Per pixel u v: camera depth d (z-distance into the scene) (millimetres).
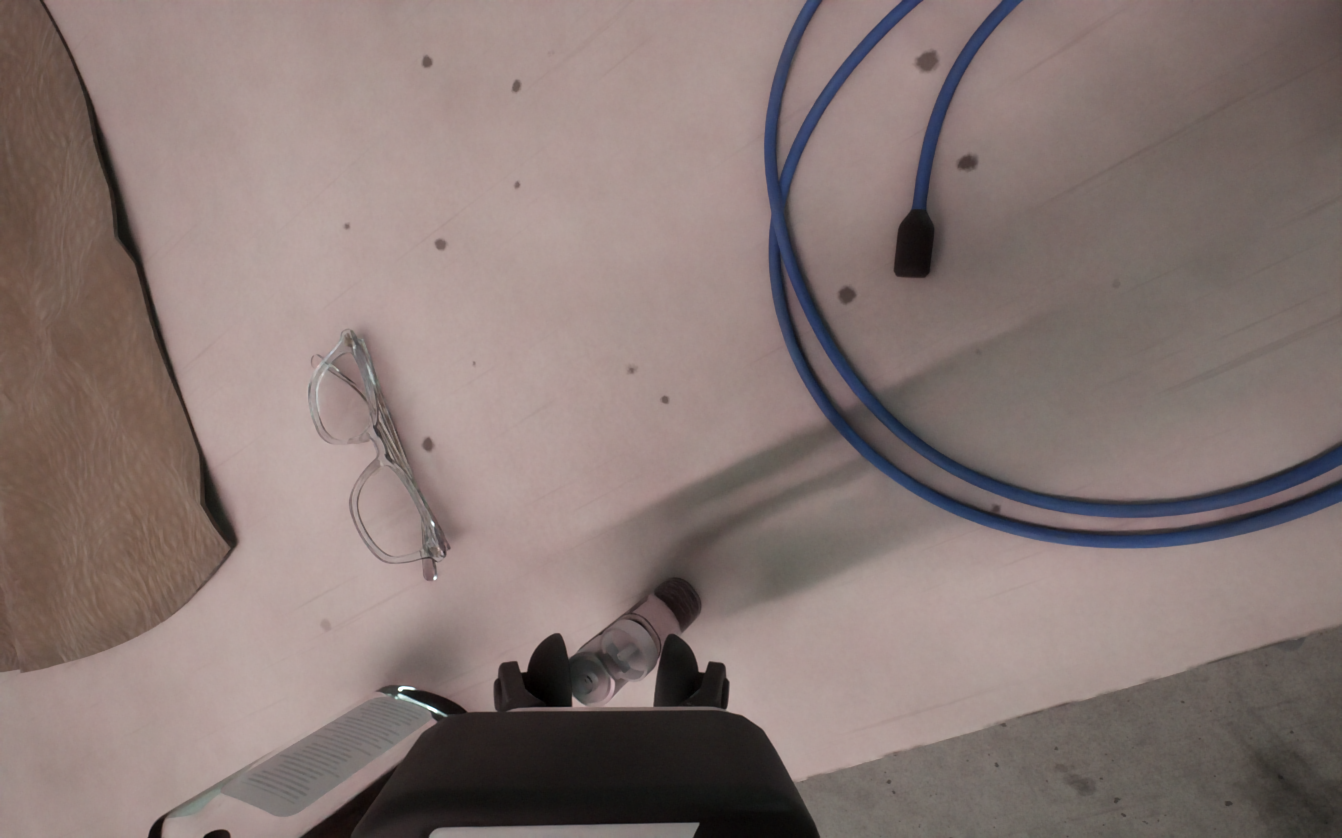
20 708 564
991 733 1029
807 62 293
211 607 466
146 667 499
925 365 288
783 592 320
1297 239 240
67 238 469
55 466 505
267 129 405
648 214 325
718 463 325
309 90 391
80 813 548
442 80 359
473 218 360
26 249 489
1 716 576
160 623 487
